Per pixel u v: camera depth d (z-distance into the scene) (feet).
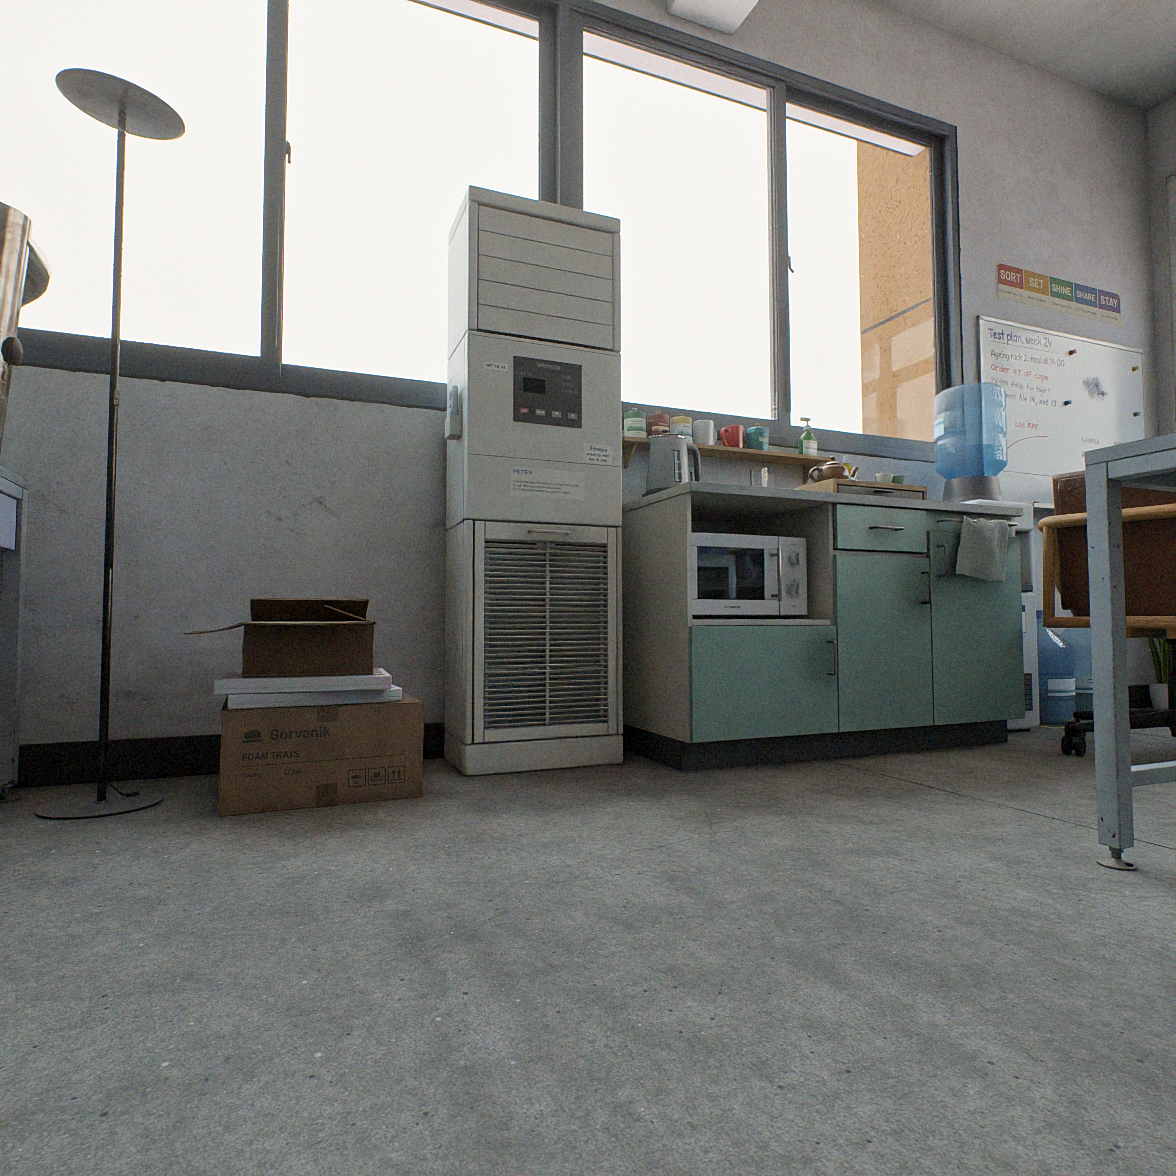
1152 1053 2.470
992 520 8.425
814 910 3.694
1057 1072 2.367
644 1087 2.294
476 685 6.942
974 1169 1.949
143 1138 2.071
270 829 5.149
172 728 6.928
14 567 6.050
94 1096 2.254
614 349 7.670
